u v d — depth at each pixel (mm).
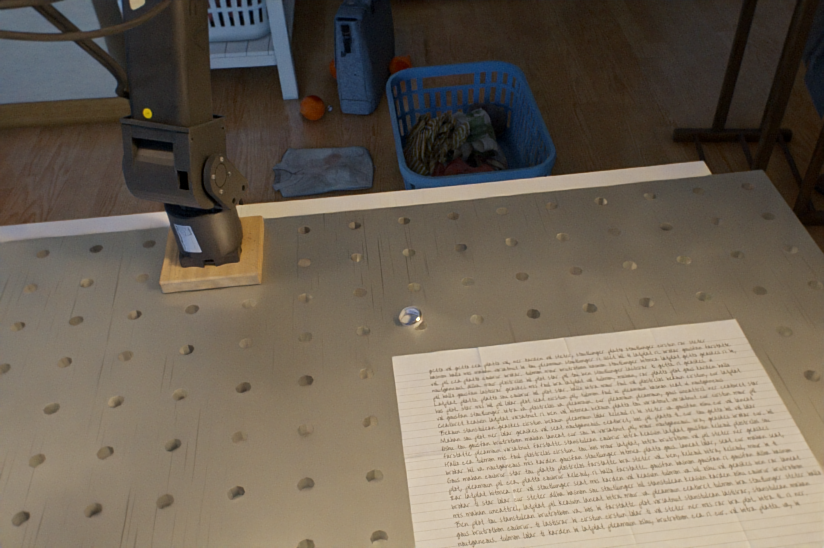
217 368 683
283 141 2551
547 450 611
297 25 3131
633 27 3016
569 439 617
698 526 562
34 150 2556
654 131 2513
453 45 2972
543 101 2668
